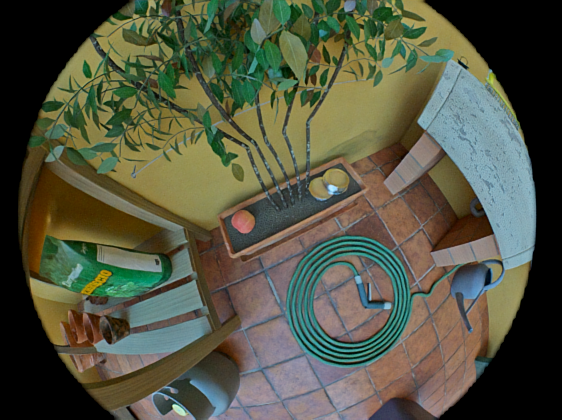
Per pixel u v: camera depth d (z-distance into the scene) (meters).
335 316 0.531
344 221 0.668
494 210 0.173
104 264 0.226
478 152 0.182
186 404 0.189
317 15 0.123
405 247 0.581
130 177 0.291
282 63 0.236
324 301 0.560
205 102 0.250
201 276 0.485
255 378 0.463
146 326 0.581
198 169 0.392
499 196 0.146
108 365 0.435
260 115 0.280
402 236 0.601
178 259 0.476
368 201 0.688
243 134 0.308
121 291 0.320
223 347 0.529
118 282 0.284
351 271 0.587
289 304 0.561
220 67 0.154
